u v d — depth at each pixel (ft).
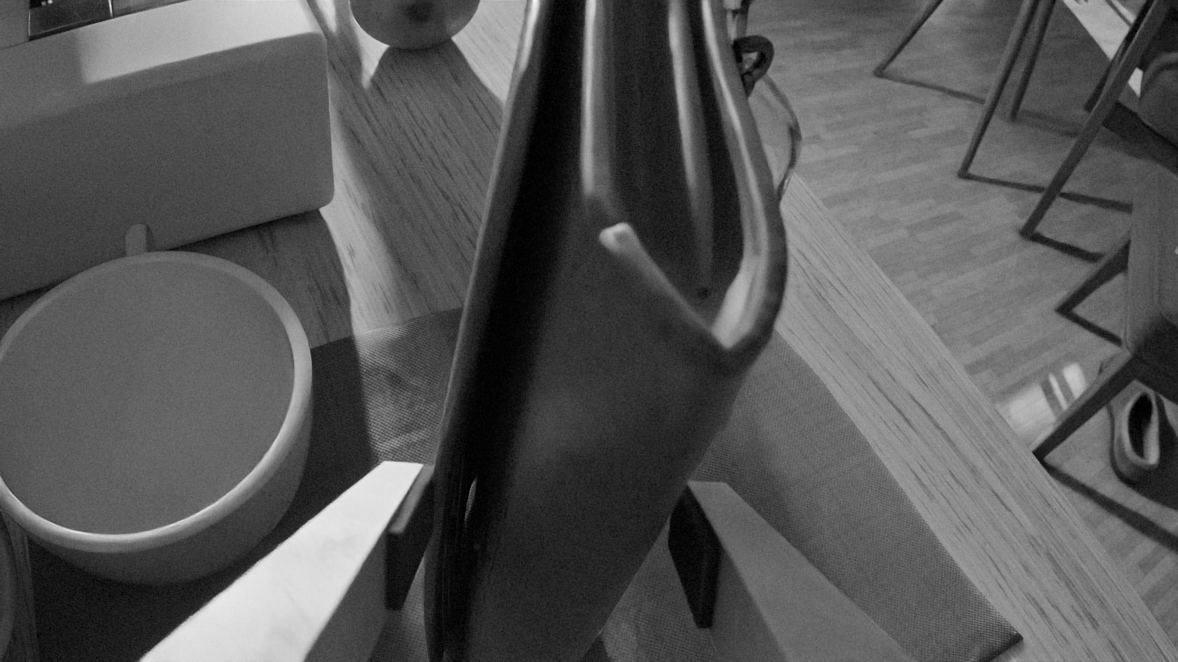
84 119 0.815
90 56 0.834
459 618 0.808
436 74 1.343
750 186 0.298
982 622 0.877
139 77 0.825
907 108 5.997
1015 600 0.903
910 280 4.823
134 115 0.847
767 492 0.950
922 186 5.418
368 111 1.262
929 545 0.932
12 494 0.599
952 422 1.055
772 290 0.266
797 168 5.300
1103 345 4.769
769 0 6.683
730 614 0.326
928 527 0.947
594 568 0.361
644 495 0.307
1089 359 4.670
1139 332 3.351
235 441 0.837
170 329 0.829
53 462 0.740
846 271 1.198
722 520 0.389
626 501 0.313
